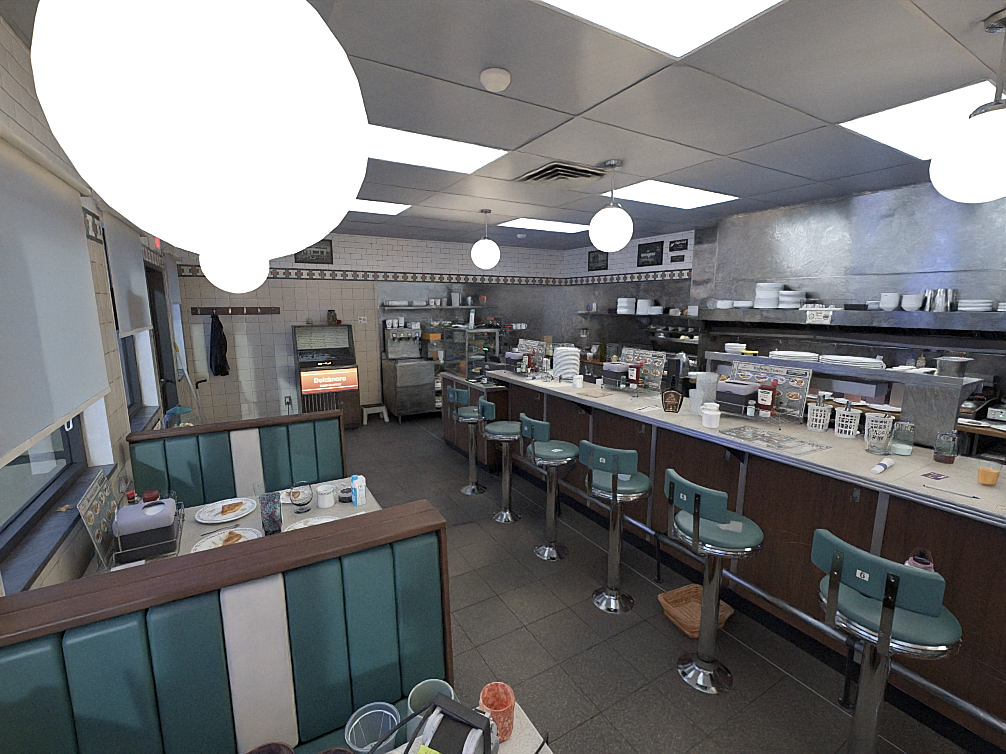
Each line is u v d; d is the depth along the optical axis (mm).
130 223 2874
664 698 2009
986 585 1658
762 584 2411
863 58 1779
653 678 2116
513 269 7838
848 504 2027
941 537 1758
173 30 294
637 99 2148
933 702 1822
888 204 3832
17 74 1588
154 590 1109
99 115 305
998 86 1534
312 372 5877
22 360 1377
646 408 2851
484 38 1653
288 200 373
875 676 1506
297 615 1275
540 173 3366
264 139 335
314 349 6238
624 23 1564
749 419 2594
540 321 8291
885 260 3881
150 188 334
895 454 1995
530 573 2940
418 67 1858
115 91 298
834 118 2361
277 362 6161
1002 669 1640
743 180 3564
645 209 4681
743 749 1777
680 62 1807
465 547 3251
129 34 290
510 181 3591
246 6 316
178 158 321
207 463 2588
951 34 1617
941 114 2307
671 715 1926
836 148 2819
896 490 1656
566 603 2645
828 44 1684
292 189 369
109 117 304
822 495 2118
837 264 4194
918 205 3661
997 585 1633
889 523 1900
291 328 6188
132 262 3005
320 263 6236
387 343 6732
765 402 2486
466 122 2426
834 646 2127
